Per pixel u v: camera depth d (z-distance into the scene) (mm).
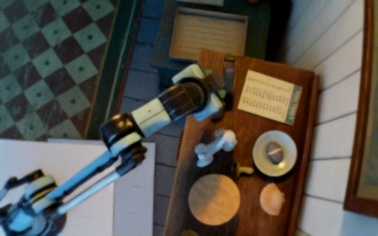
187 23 1394
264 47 1382
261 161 893
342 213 624
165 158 1782
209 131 918
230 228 882
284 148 900
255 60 945
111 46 1866
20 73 1849
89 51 1863
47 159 1074
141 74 1845
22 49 1869
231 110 925
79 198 587
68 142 1780
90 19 1890
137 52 1863
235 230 881
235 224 883
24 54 1864
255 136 915
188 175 902
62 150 1078
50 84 1838
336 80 804
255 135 916
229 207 826
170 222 884
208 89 635
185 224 884
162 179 1767
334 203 674
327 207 704
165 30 1393
